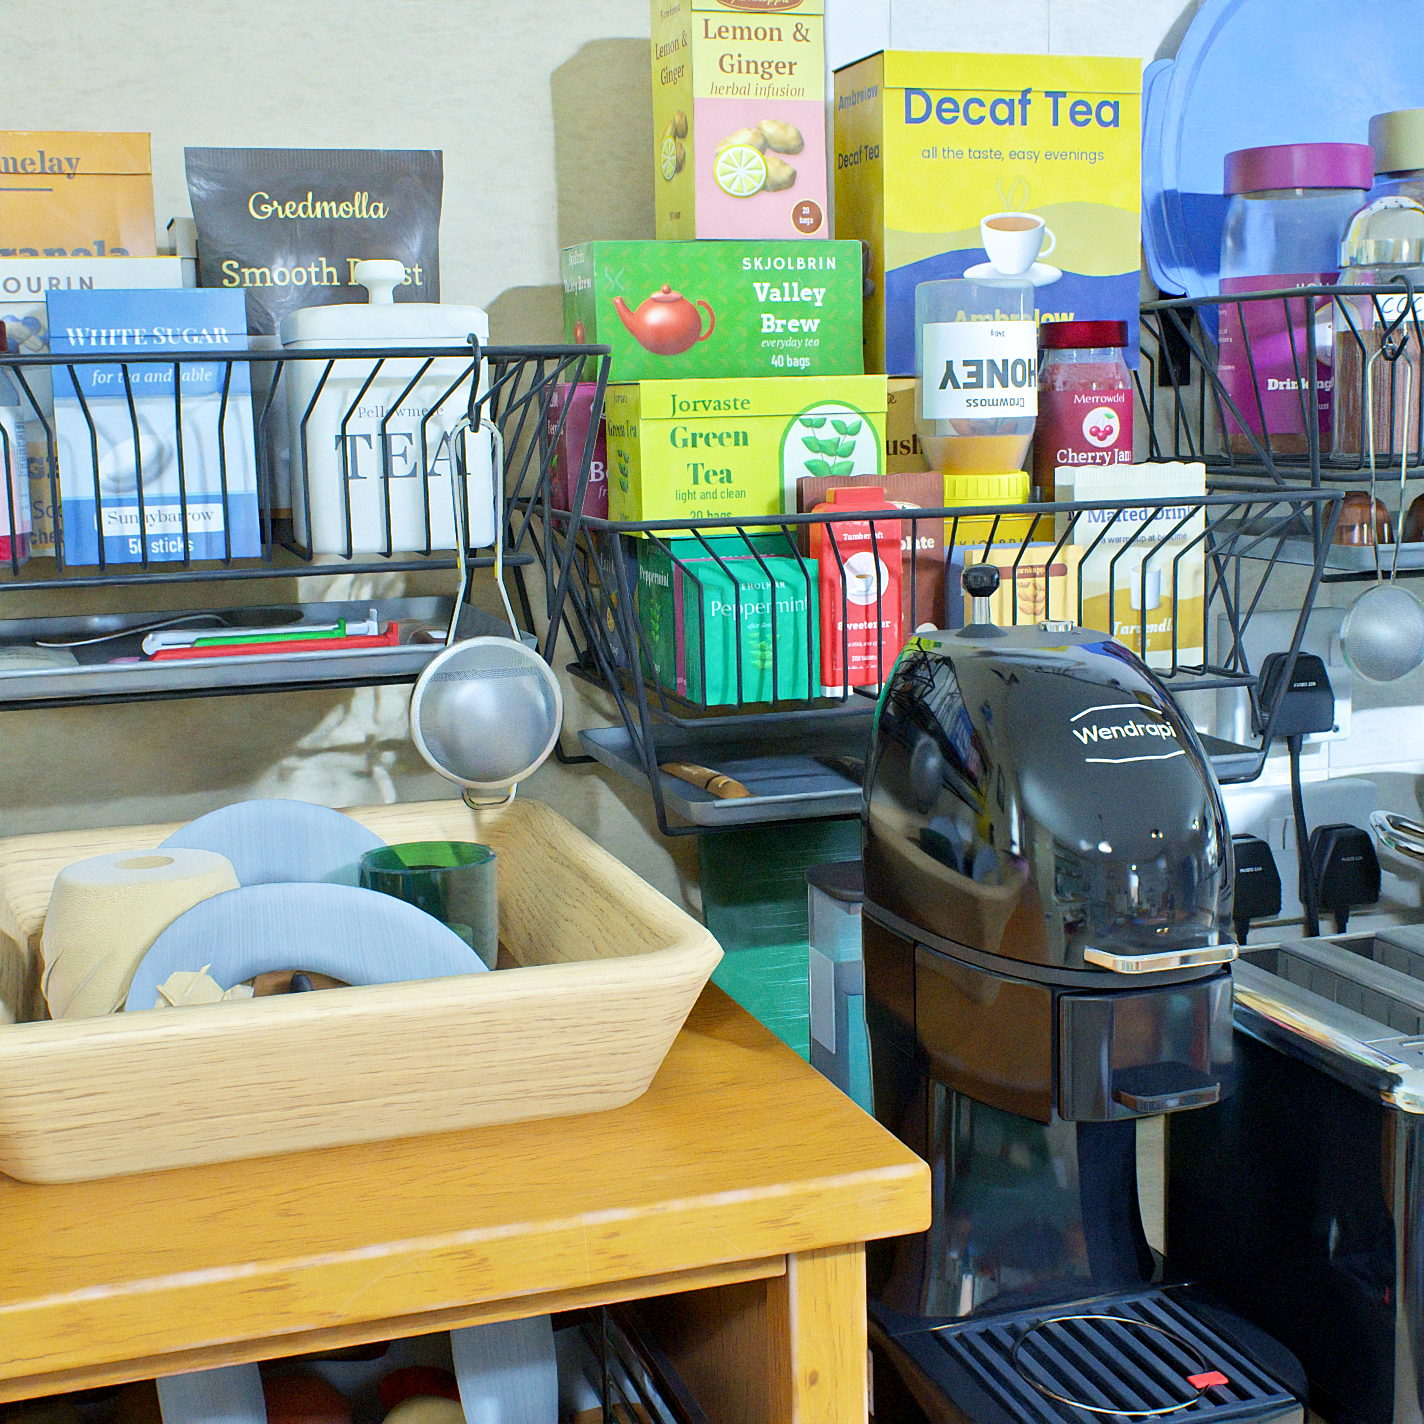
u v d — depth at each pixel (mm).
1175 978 741
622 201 1160
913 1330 833
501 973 746
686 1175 719
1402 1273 774
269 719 1137
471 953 830
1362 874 1308
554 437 948
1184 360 1272
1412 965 933
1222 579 1107
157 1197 712
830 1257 739
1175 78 1217
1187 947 727
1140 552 1032
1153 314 1251
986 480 1048
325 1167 736
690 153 1060
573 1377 1012
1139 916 728
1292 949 933
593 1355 987
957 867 771
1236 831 1301
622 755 1133
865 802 845
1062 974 742
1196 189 1242
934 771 788
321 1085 734
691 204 1063
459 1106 760
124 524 892
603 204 1157
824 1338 742
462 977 742
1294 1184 833
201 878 804
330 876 946
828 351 1088
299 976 909
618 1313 939
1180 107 1221
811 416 1011
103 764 1113
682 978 758
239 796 1138
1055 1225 852
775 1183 710
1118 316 1137
